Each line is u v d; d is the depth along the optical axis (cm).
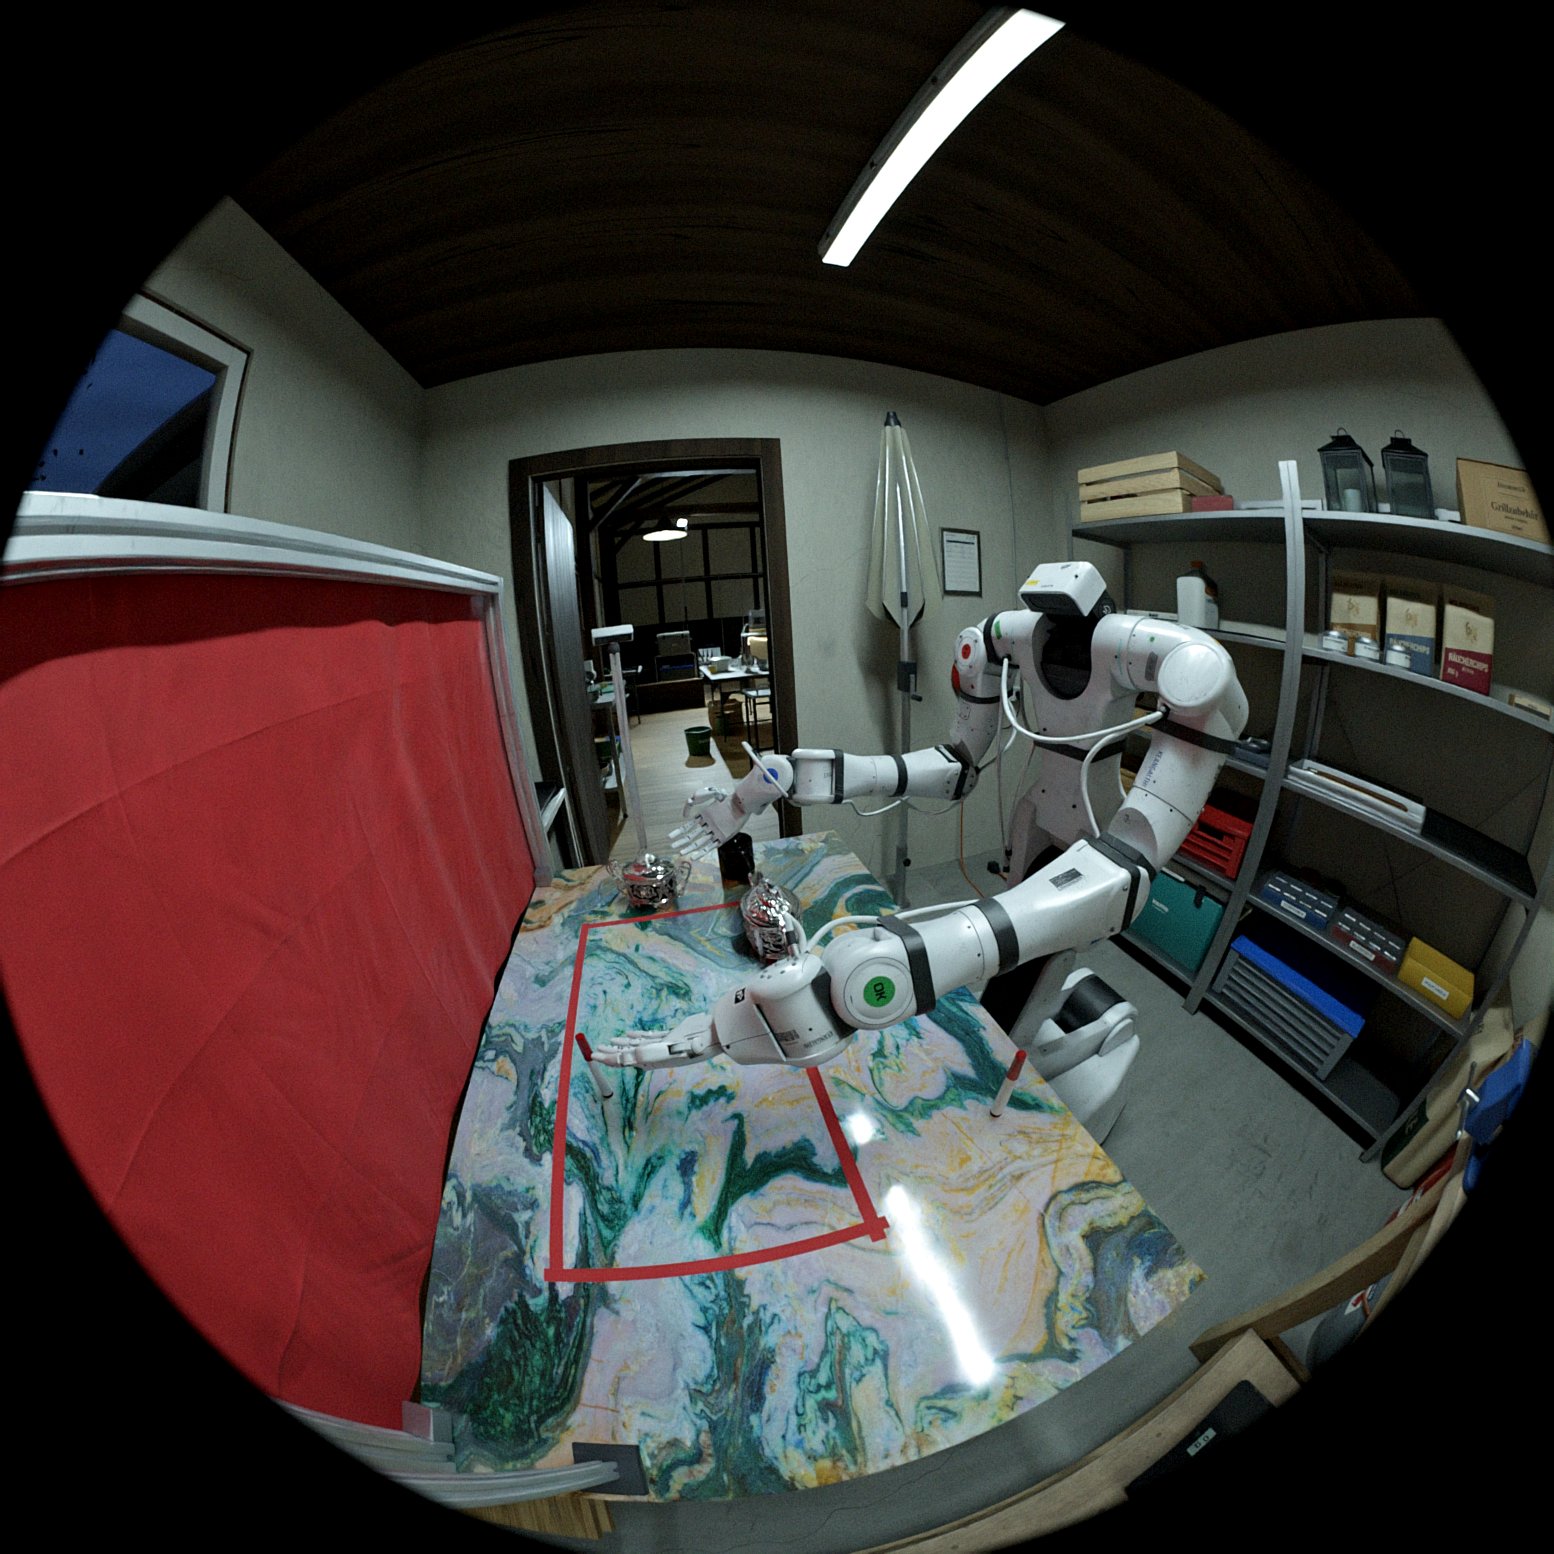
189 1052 11.3
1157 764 43.1
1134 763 174.9
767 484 173.3
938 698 223.9
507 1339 18.6
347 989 34.1
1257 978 98.0
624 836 312.9
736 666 614.0
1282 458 80.8
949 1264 29.2
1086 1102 74.6
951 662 219.8
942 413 179.2
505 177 35.6
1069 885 43.5
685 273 95.2
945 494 192.9
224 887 20.2
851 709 214.3
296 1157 16.9
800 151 44.7
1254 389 77.2
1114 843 45.9
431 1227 28.2
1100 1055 85.4
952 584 207.1
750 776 88.2
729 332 136.6
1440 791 48.0
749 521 1002.9
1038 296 94.7
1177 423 118.7
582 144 32.9
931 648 215.0
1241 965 105.7
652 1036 51.0
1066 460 187.7
